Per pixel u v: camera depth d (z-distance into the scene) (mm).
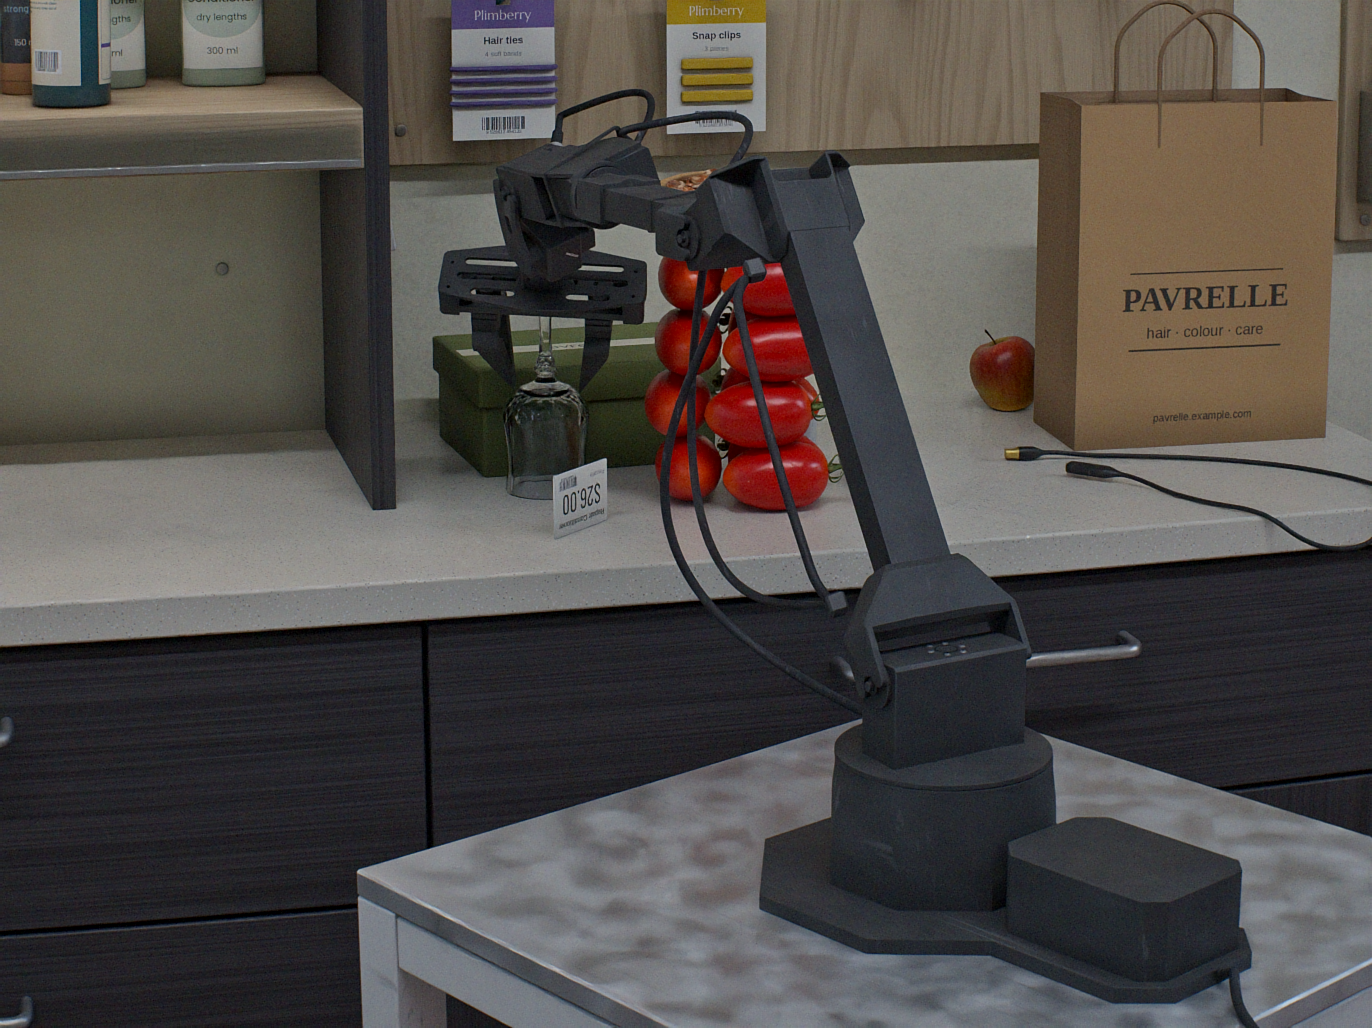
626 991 1407
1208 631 2025
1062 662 1955
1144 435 2229
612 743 1918
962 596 1539
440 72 2275
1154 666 2018
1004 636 1552
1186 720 2032
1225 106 2200
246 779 1854
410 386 2325
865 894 1507
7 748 1809
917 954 1452
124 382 2250
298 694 1855
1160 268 2209
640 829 1637
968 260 2437
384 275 2010
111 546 1930
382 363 2019
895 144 2386
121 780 1832
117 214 2228
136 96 2066
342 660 1859
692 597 1906
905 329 2431
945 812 1480
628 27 2310
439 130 2282
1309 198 2225
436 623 1876
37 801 1819
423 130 2278
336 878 1881
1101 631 2002
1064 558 1974
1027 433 2283
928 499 1564
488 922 1496
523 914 1508
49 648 1810
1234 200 2212
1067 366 2238
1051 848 1460
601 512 2002
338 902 1884
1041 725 2001
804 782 1718
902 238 2417
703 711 1932
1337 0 2491
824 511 2034
